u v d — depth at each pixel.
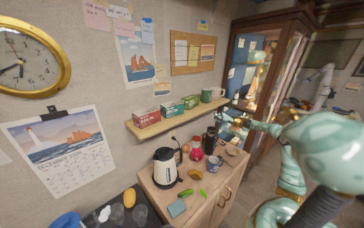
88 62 0.491
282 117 1.801
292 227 0.317
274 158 2.140
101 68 0.526
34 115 0.444
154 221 0.652
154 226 0.633
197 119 1.148
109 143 0.667
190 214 0.627
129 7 0.510
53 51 0.385
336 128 0.197
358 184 0.169
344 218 1.348
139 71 0.635
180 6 0.657
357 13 1.798
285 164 0.469
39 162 0.497
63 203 0.620
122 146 0.727
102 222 0.651
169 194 0.719
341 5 1.891
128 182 0.859
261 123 0.591
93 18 0.454
